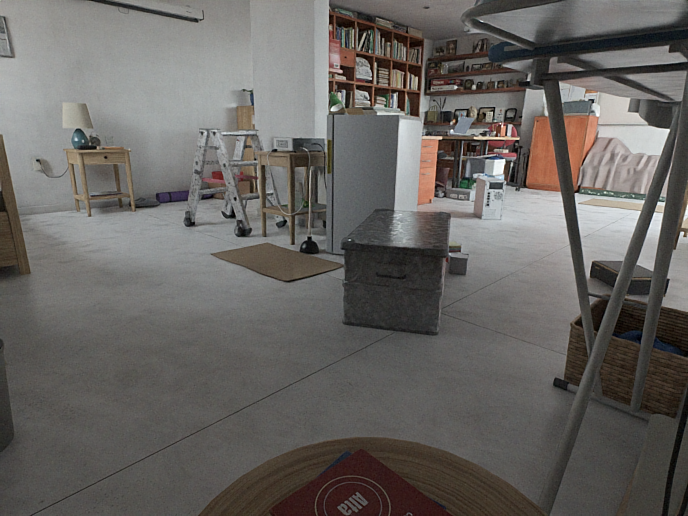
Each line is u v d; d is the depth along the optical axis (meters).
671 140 0.959
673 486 0.819
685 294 2.148
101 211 4.088
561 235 3.401
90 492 0.916
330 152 2.587
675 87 0.896
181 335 1.628
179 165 4.785
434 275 1.595
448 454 0.415
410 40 6.876
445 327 1.733
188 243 2.970
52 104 3.839
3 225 2.176
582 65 0.619
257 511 0.351
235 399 1.243
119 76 4.174
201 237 3.145
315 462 0.403
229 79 4.995
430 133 7.713
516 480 0.967
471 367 1.437
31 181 3.847
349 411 1.198
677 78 0.764
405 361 1.468
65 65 3.847
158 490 0.924
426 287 1.617
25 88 3.680
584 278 0.891
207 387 1.300
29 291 2.044
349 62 5.829
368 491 0.358
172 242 2.990
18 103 3.667
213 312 1.841
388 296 1.665
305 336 1.637
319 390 1.294
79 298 1.969
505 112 6.932
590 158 5.819
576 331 1.297
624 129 5.829
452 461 0.407
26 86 3.682
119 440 1.071
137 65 4.267
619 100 5.780
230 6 4.821
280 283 2.209
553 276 2.393
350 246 1.628
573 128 5.845
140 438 1.079
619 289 0.886
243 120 5.083
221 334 1.642
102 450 1.037
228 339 1.603
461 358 1.494
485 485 0.380
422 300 1.635
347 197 2.599
